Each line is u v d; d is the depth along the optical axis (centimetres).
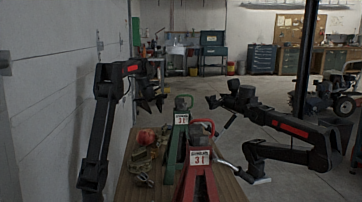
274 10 773.7
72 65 86.4
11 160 48.2
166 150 98.8
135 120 335.0
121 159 210.1
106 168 75.4
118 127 197.0
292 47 742.9
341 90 372.7
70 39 84.8
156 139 124.4
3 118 45.9
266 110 83.2
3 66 43.2
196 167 61.9
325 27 798.9
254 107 86.1
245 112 89.0
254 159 91.3
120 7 223.5
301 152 74.0
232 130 317.9
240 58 800.2
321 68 772.4
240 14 765.9
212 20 761.5
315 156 68.9
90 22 113.0
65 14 80.4
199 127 64.9
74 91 88.1
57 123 72.0
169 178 89.5
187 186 61.5
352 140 288.0
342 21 805.0
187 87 587.8
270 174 216.2
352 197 185.5
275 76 755.6
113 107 79.4
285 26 784.4
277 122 79.7
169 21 748.9
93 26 118.7
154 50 455.5
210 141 126.8
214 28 768.1
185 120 90.4
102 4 141.9
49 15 67.7
